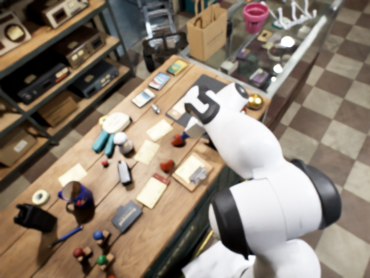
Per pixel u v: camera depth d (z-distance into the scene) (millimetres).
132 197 950
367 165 1930
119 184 983
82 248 862
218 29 1263
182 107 1167
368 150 1997
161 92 1235
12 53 1665
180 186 958
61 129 2203
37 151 2108
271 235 361
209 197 1200
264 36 1748
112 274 810
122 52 2930
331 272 1564
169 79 1281
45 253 863
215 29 1241
